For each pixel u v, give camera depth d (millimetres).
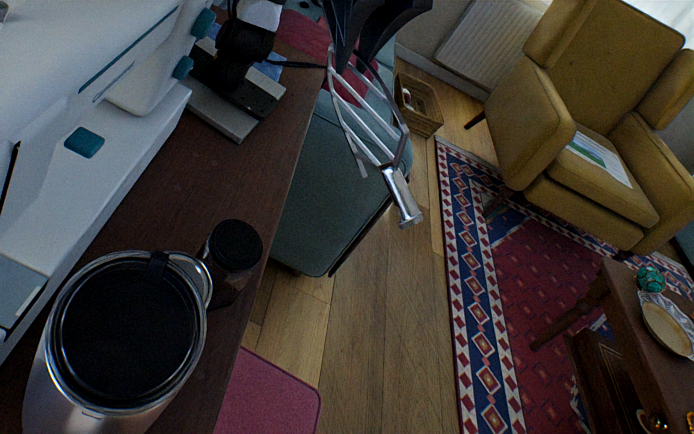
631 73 2494
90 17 387
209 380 479
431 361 1487
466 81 3213
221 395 474
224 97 821
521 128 2157
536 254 2157
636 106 2553
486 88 3224
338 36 497
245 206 675
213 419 455
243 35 758
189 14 534
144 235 571
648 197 2153
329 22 499
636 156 2326
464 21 2973
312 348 1347
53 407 280
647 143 2312
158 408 291
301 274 1507
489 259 1984
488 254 2006
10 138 286
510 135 2222
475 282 1840
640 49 2461
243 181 711
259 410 740
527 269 2044
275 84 925
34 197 367
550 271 2104
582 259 2290
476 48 3027
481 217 2192
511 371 1584
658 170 2177
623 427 1345
